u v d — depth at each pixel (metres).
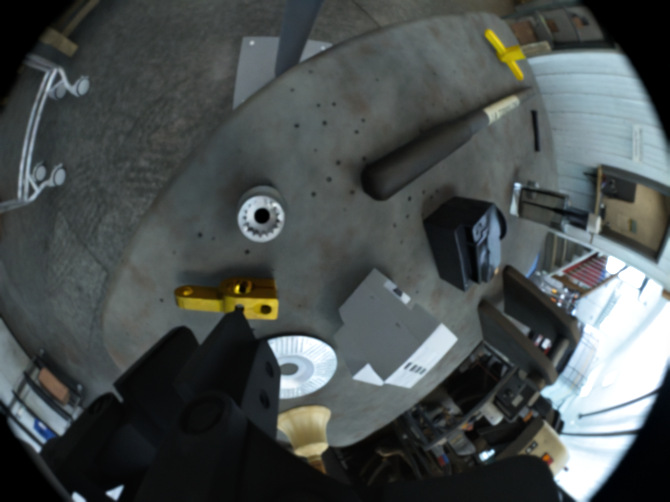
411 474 1.742
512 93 0.155
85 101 0.335
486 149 0.169
